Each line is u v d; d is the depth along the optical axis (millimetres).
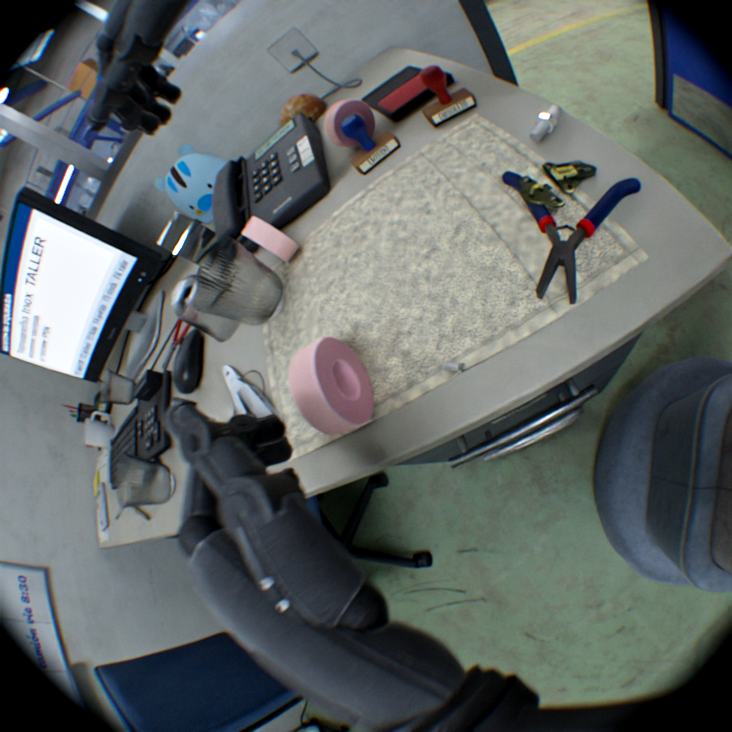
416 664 55
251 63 450
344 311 293
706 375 432
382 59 466
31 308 435
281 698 314
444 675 53
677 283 140
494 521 781
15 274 357
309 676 53
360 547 984
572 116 210
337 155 404
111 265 479
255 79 485
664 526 331
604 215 168
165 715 193
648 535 421
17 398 679
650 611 421
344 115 330
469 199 249
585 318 176
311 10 379
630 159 171
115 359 927
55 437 776
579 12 1014
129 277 522
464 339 219
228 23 364
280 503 88
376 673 52
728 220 518
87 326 559
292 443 283
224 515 87
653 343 654
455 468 898
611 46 853
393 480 999
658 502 385
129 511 528
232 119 549
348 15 406
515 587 676
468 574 764
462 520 833
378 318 268
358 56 500
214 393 398
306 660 56
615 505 497
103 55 79
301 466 274
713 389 271
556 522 684
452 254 244
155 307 673
